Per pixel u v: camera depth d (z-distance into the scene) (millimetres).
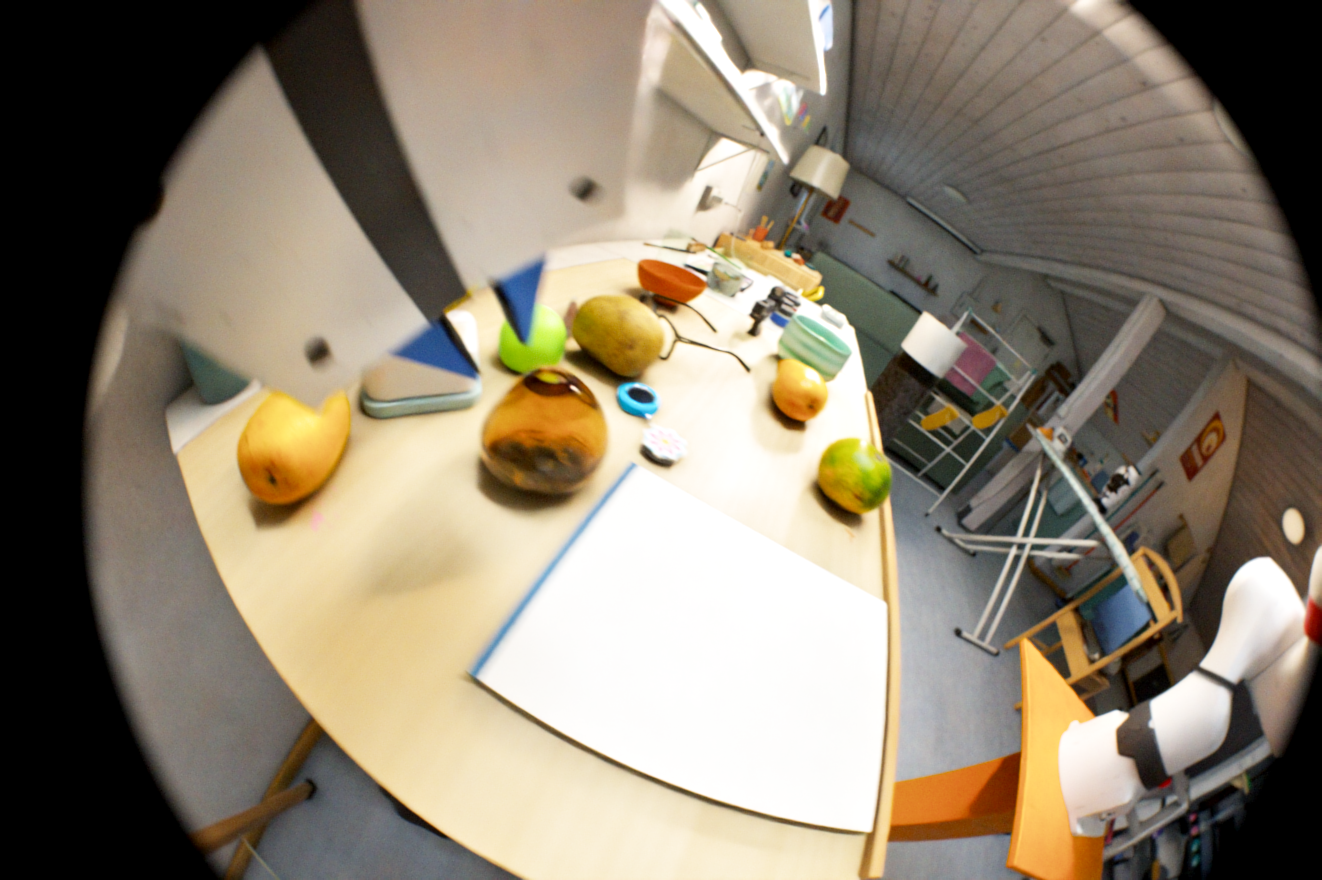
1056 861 140
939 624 1457
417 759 99
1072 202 1068
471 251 58
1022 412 1949
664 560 222
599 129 50
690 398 382
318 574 121
